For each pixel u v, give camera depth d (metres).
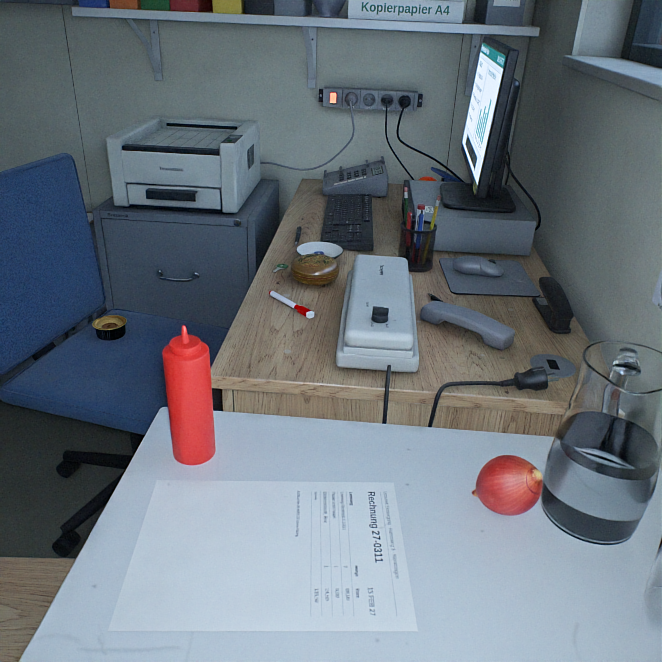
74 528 1.567
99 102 2.075
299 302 1.244
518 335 1.154
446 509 0.751
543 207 1.600
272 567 0.665
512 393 0.981
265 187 2.049
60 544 1.547
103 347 1.578
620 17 1.407
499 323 1.120
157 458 0.814
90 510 1.597
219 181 1.729
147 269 1.848
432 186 1.710
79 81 2.048
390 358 1.000
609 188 1.159
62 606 0.614
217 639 0.589
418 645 0.591
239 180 1.768
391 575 0.662
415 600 0.636
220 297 1.873
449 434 0.882
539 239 1.617
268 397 1.017
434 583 0.655
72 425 2.043
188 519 0.721
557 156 1.508
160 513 0.728
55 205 1.536
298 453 0.833
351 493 0.769
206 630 0.597
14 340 1.455
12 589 0.950
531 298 1.302
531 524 0.735
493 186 1.569
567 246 1.383
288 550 0.686
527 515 0.747
